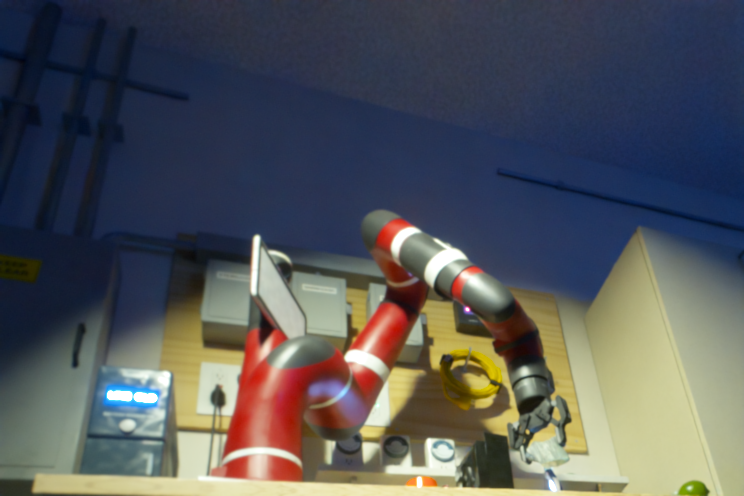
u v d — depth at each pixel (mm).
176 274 1863
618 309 2207
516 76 2606
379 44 2418
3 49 2015
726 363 1946
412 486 1271
